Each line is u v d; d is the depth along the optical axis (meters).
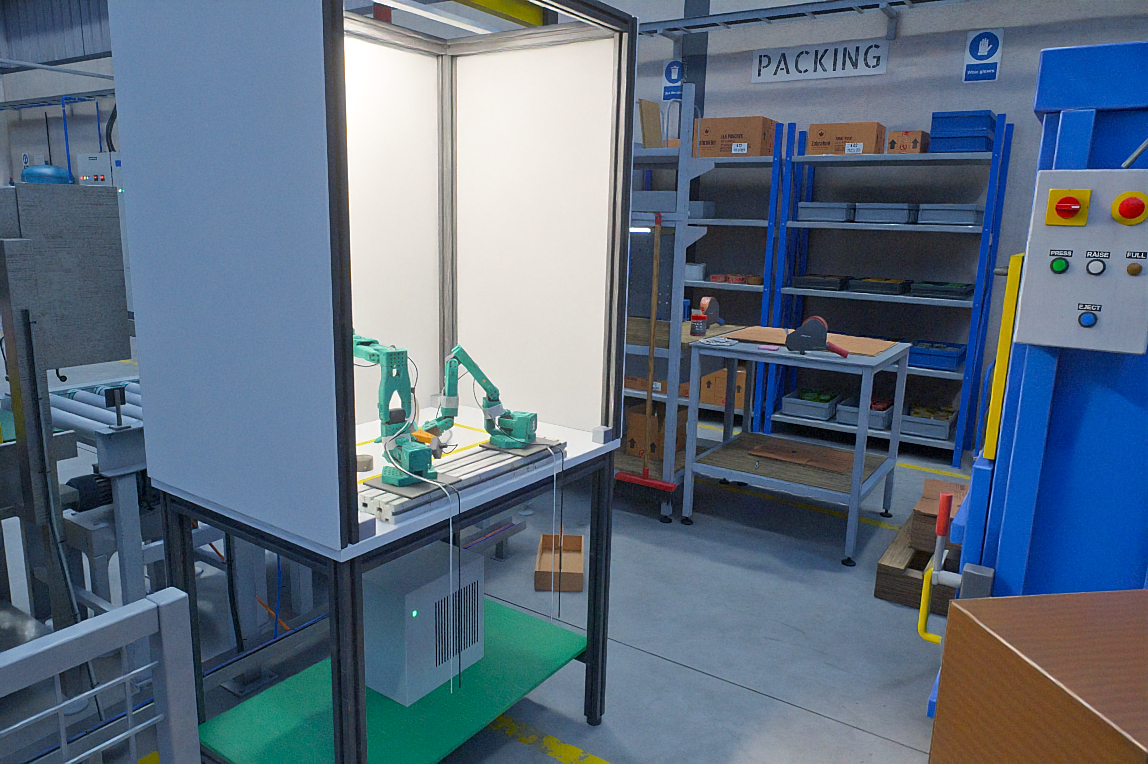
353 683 1.412
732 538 3.527
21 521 2.495
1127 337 1.490
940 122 4.481
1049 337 1.560
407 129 2.122
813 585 3.090
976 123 4.384
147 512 2.531
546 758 2.059
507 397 2.263
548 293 2.125
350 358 1.293
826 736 2.180
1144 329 1.474
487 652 2.120
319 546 1.365
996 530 1.778
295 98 1.217
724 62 5.593
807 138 5.357
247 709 1.850
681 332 3.532
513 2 4.558
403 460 1.525
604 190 1.977
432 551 2.056
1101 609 1.216
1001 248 4.822
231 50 1.289
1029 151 4.666
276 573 3.062
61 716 0.726
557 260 2.091
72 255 1.959
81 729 1.945
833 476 3.476
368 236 2.063
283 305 1.312
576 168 2.015
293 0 1.186
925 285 4.635
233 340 1.410
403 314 2.201
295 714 1.837
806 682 2.434
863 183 5.204
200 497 1.568
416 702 1.895
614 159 1.903
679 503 3.945
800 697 2.356
